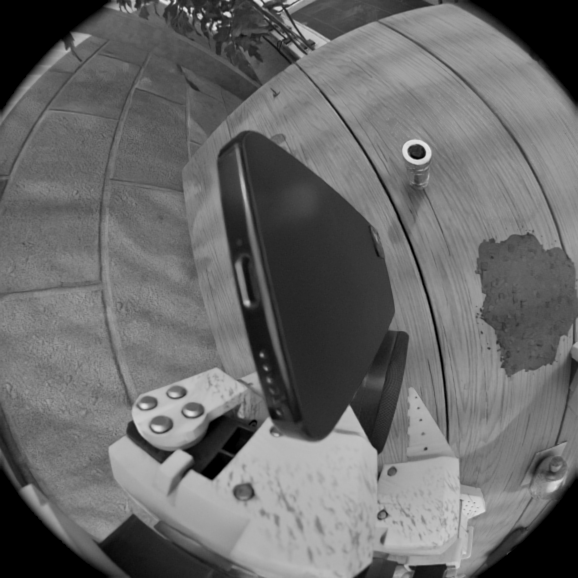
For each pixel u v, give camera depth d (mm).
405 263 156
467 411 125
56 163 144
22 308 102
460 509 78
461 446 124
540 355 83
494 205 104
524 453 73
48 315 136
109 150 234
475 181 110
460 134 106
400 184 148
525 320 94
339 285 58
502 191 97
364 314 74
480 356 121
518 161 79
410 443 70
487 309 117
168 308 295
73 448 101
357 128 159
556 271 72
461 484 113
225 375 64
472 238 121
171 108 381
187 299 328
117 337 216
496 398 109
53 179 144
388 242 162
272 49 1090
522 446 78
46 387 106
